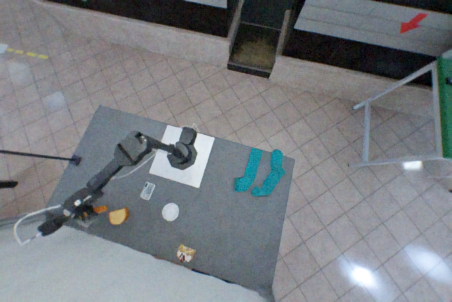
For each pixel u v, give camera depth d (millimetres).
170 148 715
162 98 1884
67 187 912
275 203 885
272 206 882
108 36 1972
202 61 1970
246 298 722
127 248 825
